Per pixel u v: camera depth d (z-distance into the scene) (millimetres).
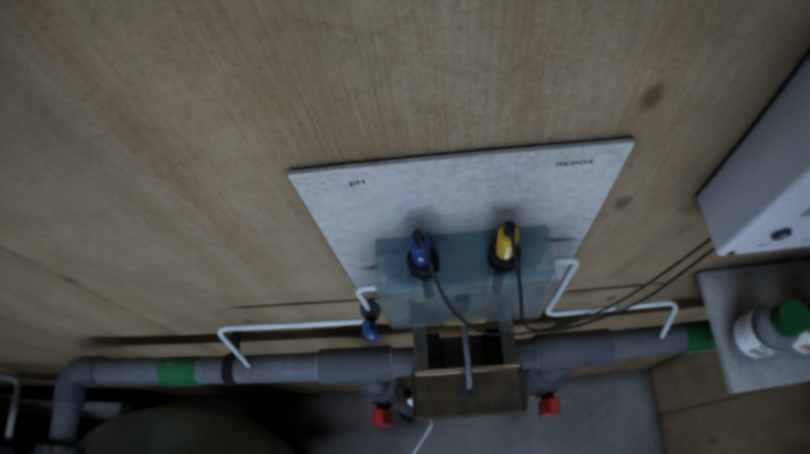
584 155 361
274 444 1184
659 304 635
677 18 251
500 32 261
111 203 415
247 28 252
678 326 705
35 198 400
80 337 882
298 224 467
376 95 306
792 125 290
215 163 367
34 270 557
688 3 241
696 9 244
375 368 731
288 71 283
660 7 244
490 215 447
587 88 304
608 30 260
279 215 449
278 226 470
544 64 285
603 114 329
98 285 611
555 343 712
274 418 1647
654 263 610
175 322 782
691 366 1248
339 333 873
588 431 1500
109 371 780
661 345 694
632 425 1488
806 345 532
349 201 413
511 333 635
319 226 455
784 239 377
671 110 325
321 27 254
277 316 759
